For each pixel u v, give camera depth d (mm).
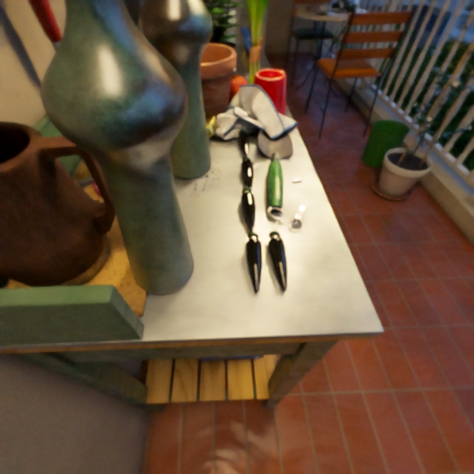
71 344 287
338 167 1929
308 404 956
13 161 214
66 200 266
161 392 793
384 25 2203
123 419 724
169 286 312
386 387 986
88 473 543
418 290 1249
